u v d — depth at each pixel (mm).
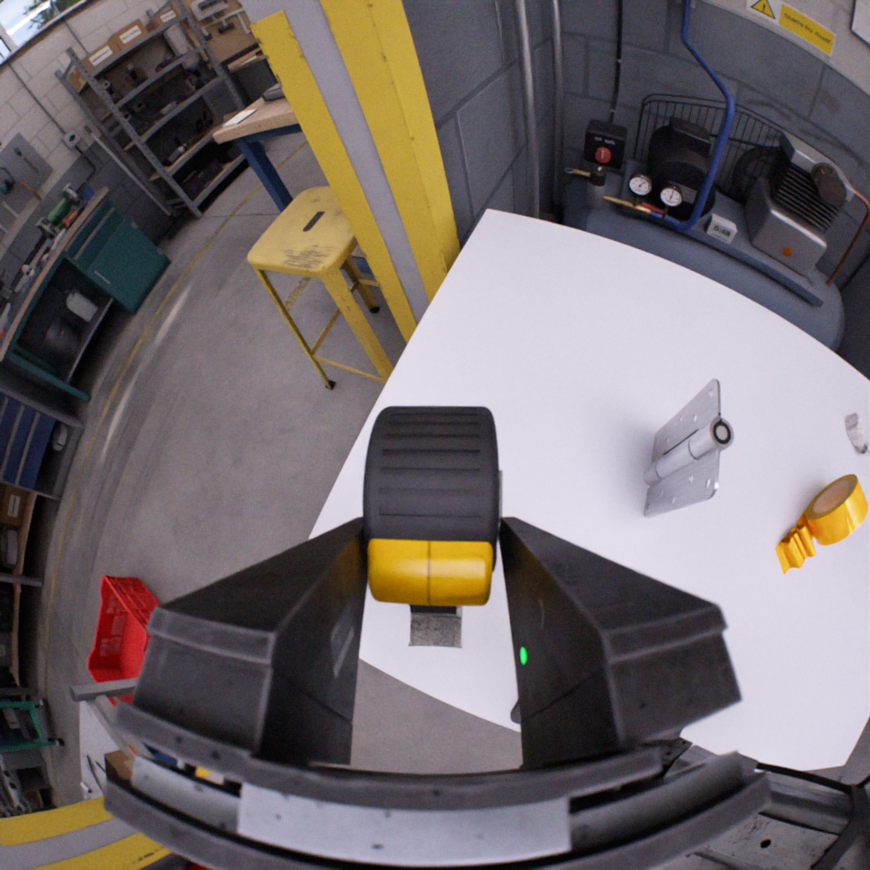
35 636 1285
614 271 409
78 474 1550
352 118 310
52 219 1091
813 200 366
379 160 368
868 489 238
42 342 1507
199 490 1303
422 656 317
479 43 313
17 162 657
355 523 124
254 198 1965
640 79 559
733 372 339
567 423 363
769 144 474
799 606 235
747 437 314
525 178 731
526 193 782
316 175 1885
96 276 1450
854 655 172
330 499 385
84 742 460
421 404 400
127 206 1722
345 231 663
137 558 1271
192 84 1448
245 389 1405
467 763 825
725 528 293
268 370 1409
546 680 67
